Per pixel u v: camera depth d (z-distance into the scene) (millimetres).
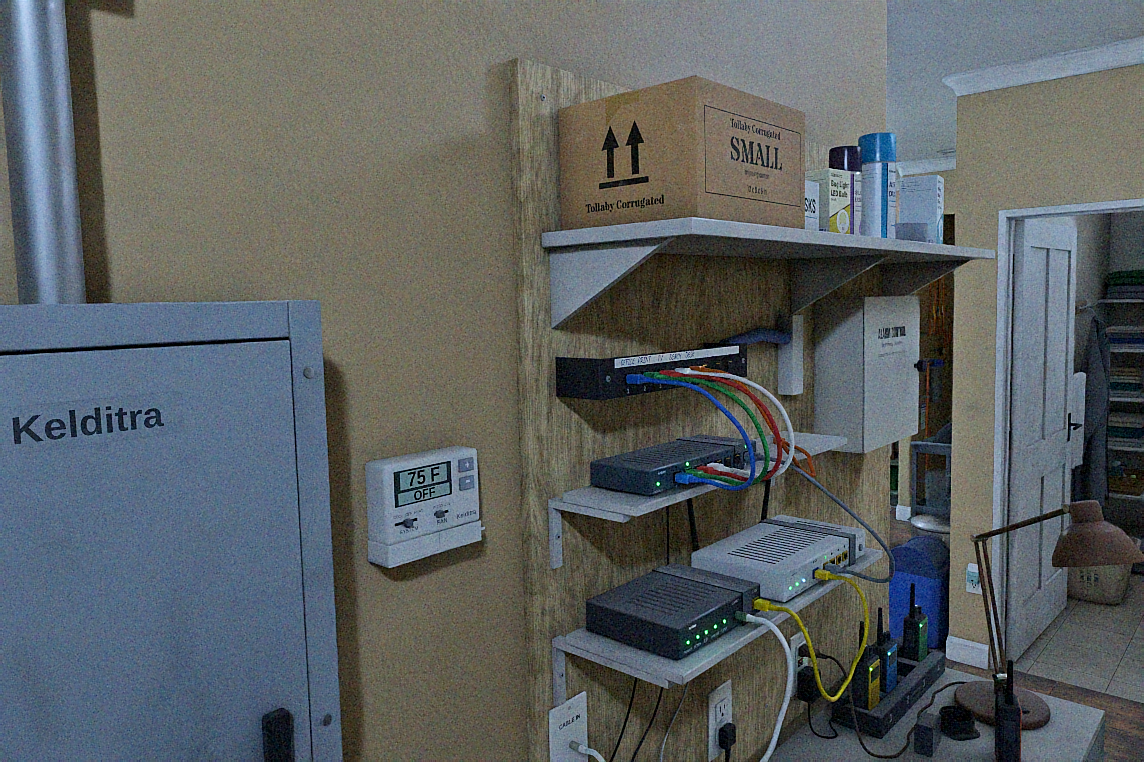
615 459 1019
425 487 843
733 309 1321
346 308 809
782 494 1472
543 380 997
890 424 1582
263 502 642
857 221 1390
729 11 1311
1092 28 3008
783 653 1498
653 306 1159
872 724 1524
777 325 1433
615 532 1114
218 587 618
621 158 922
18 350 520
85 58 630
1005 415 3648
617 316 1100
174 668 596
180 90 683
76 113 627
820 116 1566
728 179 901
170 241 682
